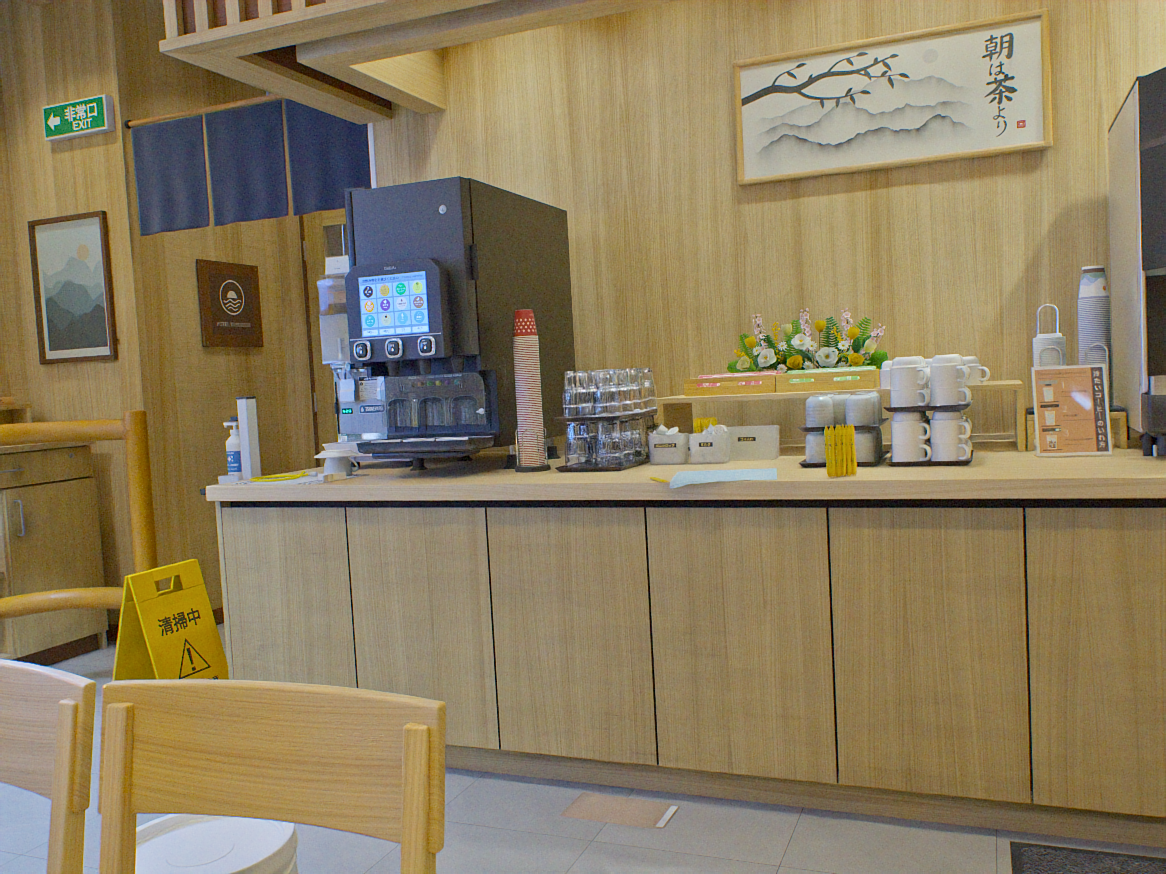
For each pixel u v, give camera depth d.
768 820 2.446
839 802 2.472
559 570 2.632
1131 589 2.133
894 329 3.237
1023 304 3.089
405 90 3.516
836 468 2.361
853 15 3.211
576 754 2.654
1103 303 2.700
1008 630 2.230
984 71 3.067
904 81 3.155
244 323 5.047
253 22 2.845
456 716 2.784
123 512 4.542
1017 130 3.045
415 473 3.077
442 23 2.932
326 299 5.227
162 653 3.038
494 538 2.697
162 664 3.027
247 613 3.032
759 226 3.374
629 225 3.544
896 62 3.159
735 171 3.390
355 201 2.896
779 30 3.300
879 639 2.337
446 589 2.765
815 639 2.393
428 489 2.727
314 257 5.235
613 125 3.538
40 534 4.184
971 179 3.118
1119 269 2.754
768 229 3.363
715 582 2.475
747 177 3.361
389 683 2.859
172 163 4.335
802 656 2.408
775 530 2.409
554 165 3.633
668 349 3.525
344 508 2.871
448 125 3.781
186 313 4.708
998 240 3.102
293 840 1.682
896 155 3.180
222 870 1.600
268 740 1.064
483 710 2.750
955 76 3.099
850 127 3.226
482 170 3.742
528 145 3.665
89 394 4.565
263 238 5.224
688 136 3.441
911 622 2.307
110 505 4.569
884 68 3.174
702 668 2.505
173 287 4.637
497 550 2.696
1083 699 2.184
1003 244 3.098
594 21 3.535
